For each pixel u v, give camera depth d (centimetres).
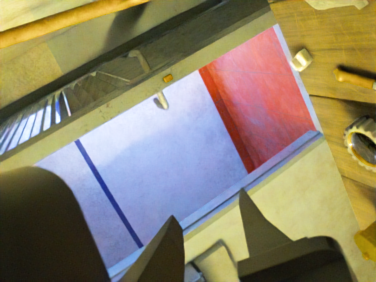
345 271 9.0
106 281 5.8
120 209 335.6
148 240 345.6
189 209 359.1
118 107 83.8
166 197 350.6
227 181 372.3
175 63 88.4
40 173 6.0
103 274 5.8
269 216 220.8
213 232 208.2
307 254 9.4
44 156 78.5
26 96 172.3
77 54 180.1
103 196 330.0
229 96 347.4
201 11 206.4
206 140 363.0
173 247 17.2
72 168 320.1
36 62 173.6
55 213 5.5
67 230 5.6
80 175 322.6
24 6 54.3
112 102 83.3
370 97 45.1
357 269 249.0
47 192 5.7
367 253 51.2
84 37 181.0
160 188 348.3
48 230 5.2
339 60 47.0
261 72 268.5
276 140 303.4
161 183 348.5
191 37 124.2
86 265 5.5
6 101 169.4
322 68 51.1
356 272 248.8
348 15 41.8
